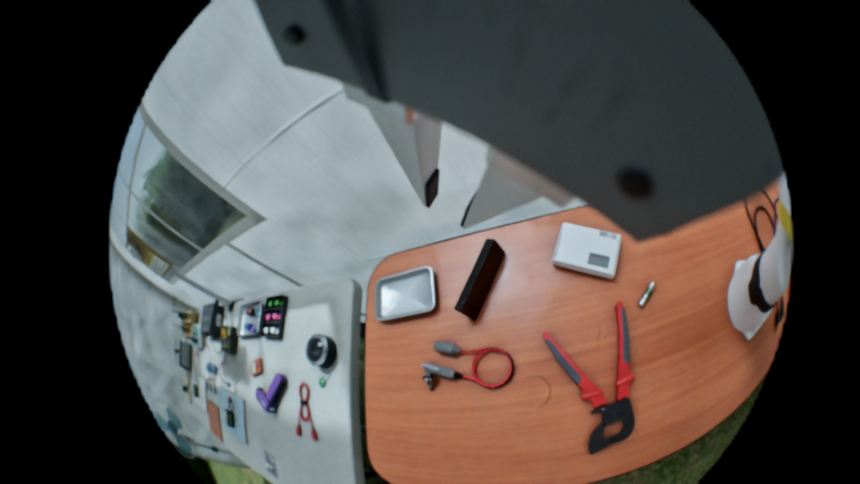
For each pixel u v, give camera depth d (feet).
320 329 2.355
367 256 2.660
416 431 1.636
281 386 2.158
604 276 1.608
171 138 1.007
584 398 1.316
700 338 1.159
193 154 1.227
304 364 2.249
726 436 1.317
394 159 1.621
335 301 2.429
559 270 1.795
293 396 2.132
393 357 1.966
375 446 1.666
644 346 1.341
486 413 1.546
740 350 0.906
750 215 1.189
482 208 0.364
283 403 2.137
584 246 1.700
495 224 2.287
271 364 2.421
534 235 1.980
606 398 1.303
